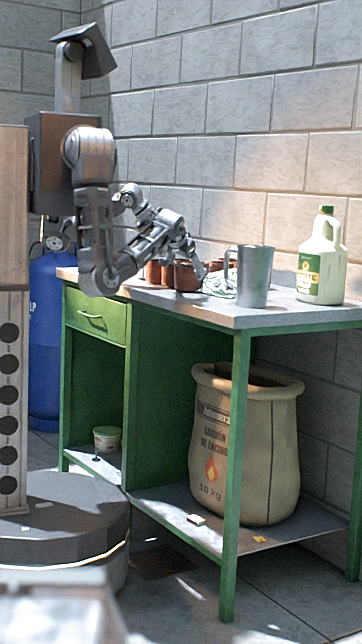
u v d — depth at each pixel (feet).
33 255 13.362
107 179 6.760
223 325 7.208
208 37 10.249
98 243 6.741
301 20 8.806
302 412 9.135
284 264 9.261
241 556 8.975
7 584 3.016
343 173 8.404
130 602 7.892
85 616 2.908
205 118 10.401
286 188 9.158
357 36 8.142
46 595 3.040
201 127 10.477
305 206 8.913
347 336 8.487
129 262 7.009
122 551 7.837
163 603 7.902
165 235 7.337
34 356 12.748
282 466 8.156
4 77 12.613
